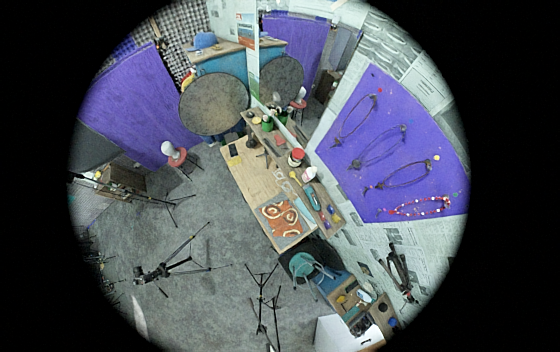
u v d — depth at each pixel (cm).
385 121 22.8
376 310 40.2
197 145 210.1
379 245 43.5
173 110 126.2
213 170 194.2
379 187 33.9
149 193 173.7
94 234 124.6
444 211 13.9
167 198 158.7
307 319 117.5
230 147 116.9
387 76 16.0
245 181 106.7
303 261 112.8
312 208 66.4
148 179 182.6
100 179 96.9
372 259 51.2
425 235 20.7
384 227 38.1
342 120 35.9
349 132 35.9
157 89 90.6
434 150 13.9
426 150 15.7
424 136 15.1
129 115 87.6
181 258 143.3
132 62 50.7
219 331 103.9
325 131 47.9
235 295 130.8
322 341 83.4
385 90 18.4
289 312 123.0
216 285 134.3
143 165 156.6
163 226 157.2
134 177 153.5
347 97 30.1
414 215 21.7
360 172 39.6
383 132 24.9
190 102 67.8
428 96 11.0
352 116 31.5
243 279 140.7
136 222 152.9
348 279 78.9
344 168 46.7
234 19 42.2
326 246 94.9
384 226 37.9
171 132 150.5
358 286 75.4
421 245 22.3
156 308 102.7
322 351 72.1
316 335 101.0
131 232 145.0
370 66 17.8
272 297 132.3
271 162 113.9
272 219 95.6
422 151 16.8
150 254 137.7
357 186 44.0
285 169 73.8
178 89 114.3
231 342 96.9
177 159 141.8
